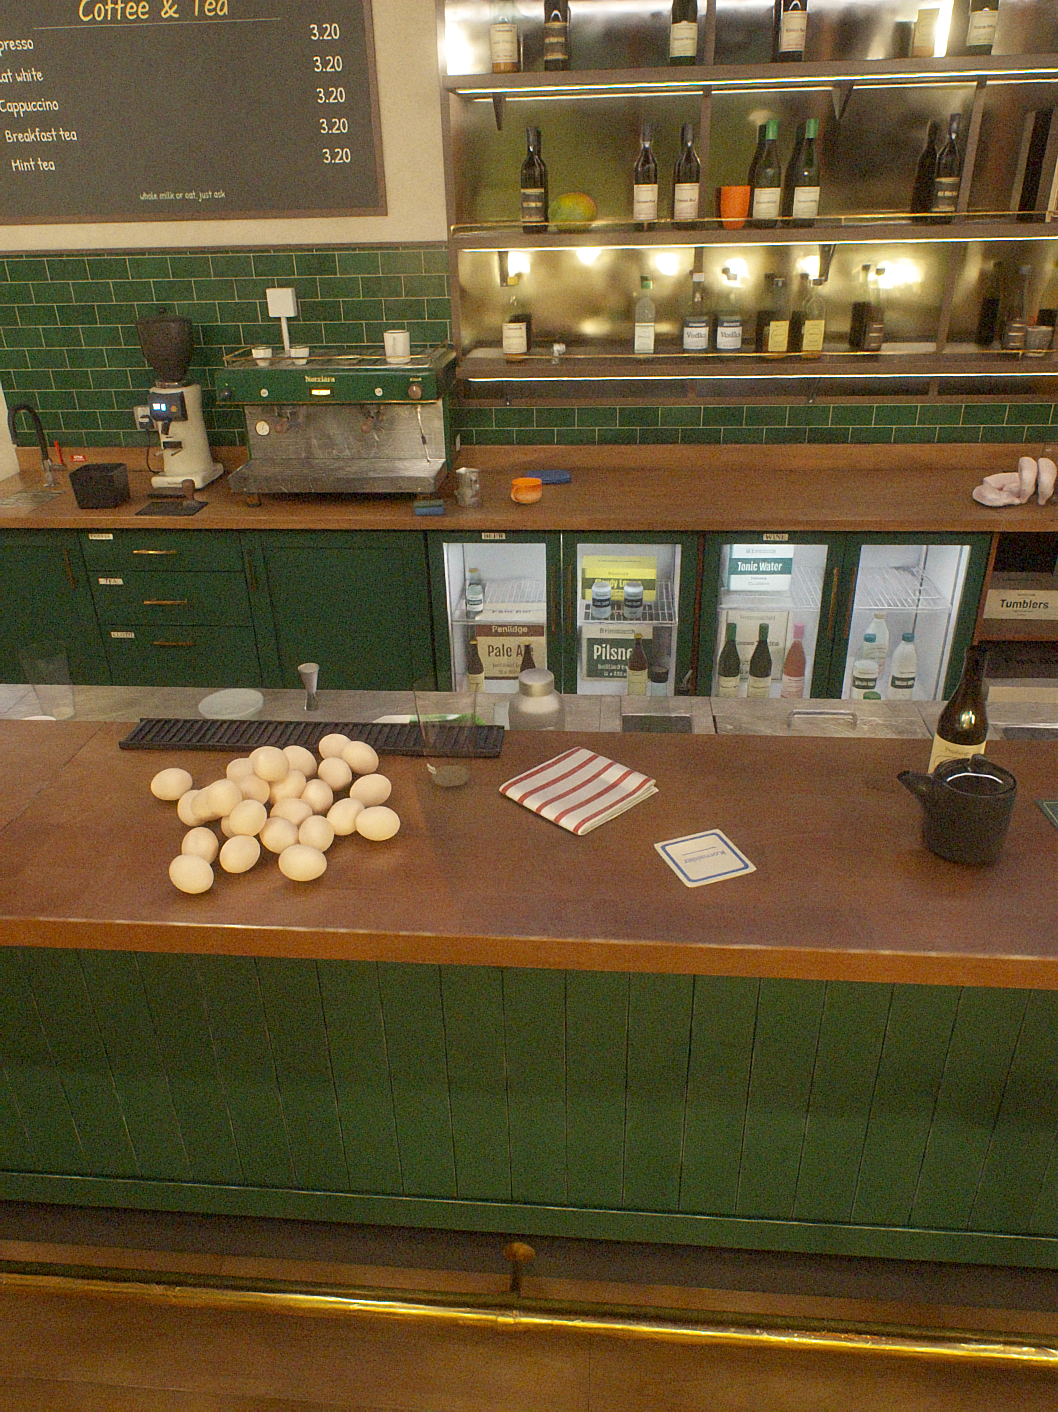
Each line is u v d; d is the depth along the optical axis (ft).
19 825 4.381
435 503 10.569
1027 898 3.774
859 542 10.343
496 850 4.130
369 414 10.593
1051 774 4.552
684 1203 5.694
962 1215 5.541
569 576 10.636
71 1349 5.851
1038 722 6.233
